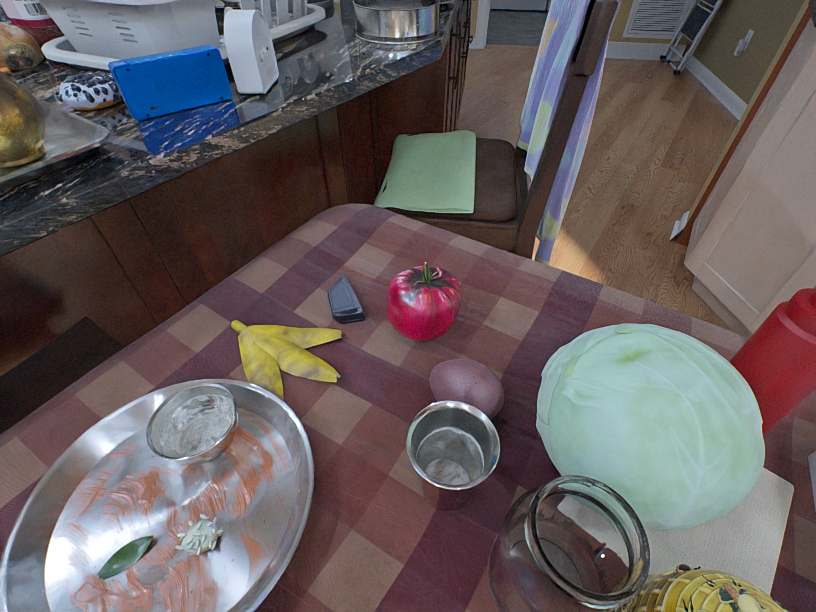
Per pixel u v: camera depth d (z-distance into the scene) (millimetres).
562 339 500
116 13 664
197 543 332
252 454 398
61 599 317
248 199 926
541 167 824
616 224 1970
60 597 318
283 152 952
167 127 544
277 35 788
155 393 424
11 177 419
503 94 3188
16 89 436
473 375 394
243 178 893
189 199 812
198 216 843
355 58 760
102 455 396
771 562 336
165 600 317
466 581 328
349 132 1168
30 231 411
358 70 711
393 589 324
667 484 265
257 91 616
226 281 566
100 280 738
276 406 417
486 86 3314
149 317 845
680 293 1638
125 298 788
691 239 1650
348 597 320
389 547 344
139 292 799
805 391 320
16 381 620
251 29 570
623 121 2825
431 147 1133
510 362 477
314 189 1082
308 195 1073
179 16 636
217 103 604
